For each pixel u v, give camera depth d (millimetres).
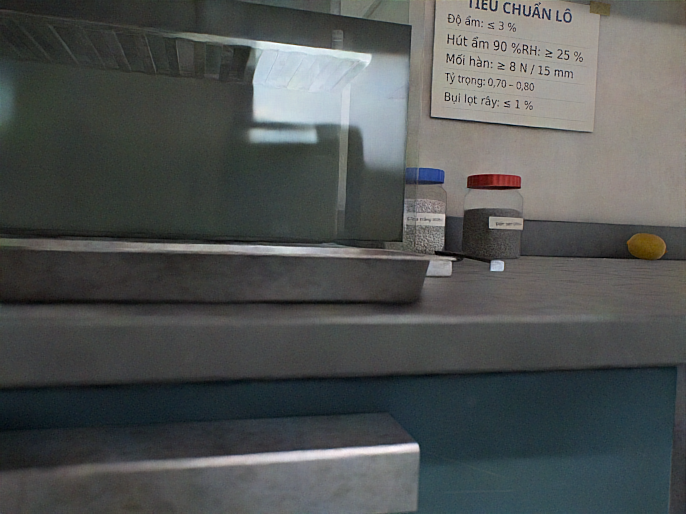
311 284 215
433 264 374
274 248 291
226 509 173
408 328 194
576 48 910
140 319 172
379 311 203
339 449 183
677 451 934
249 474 174
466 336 200
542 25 892
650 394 255
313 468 180
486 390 233
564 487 245
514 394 236
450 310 212
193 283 204
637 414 253
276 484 177
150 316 174
